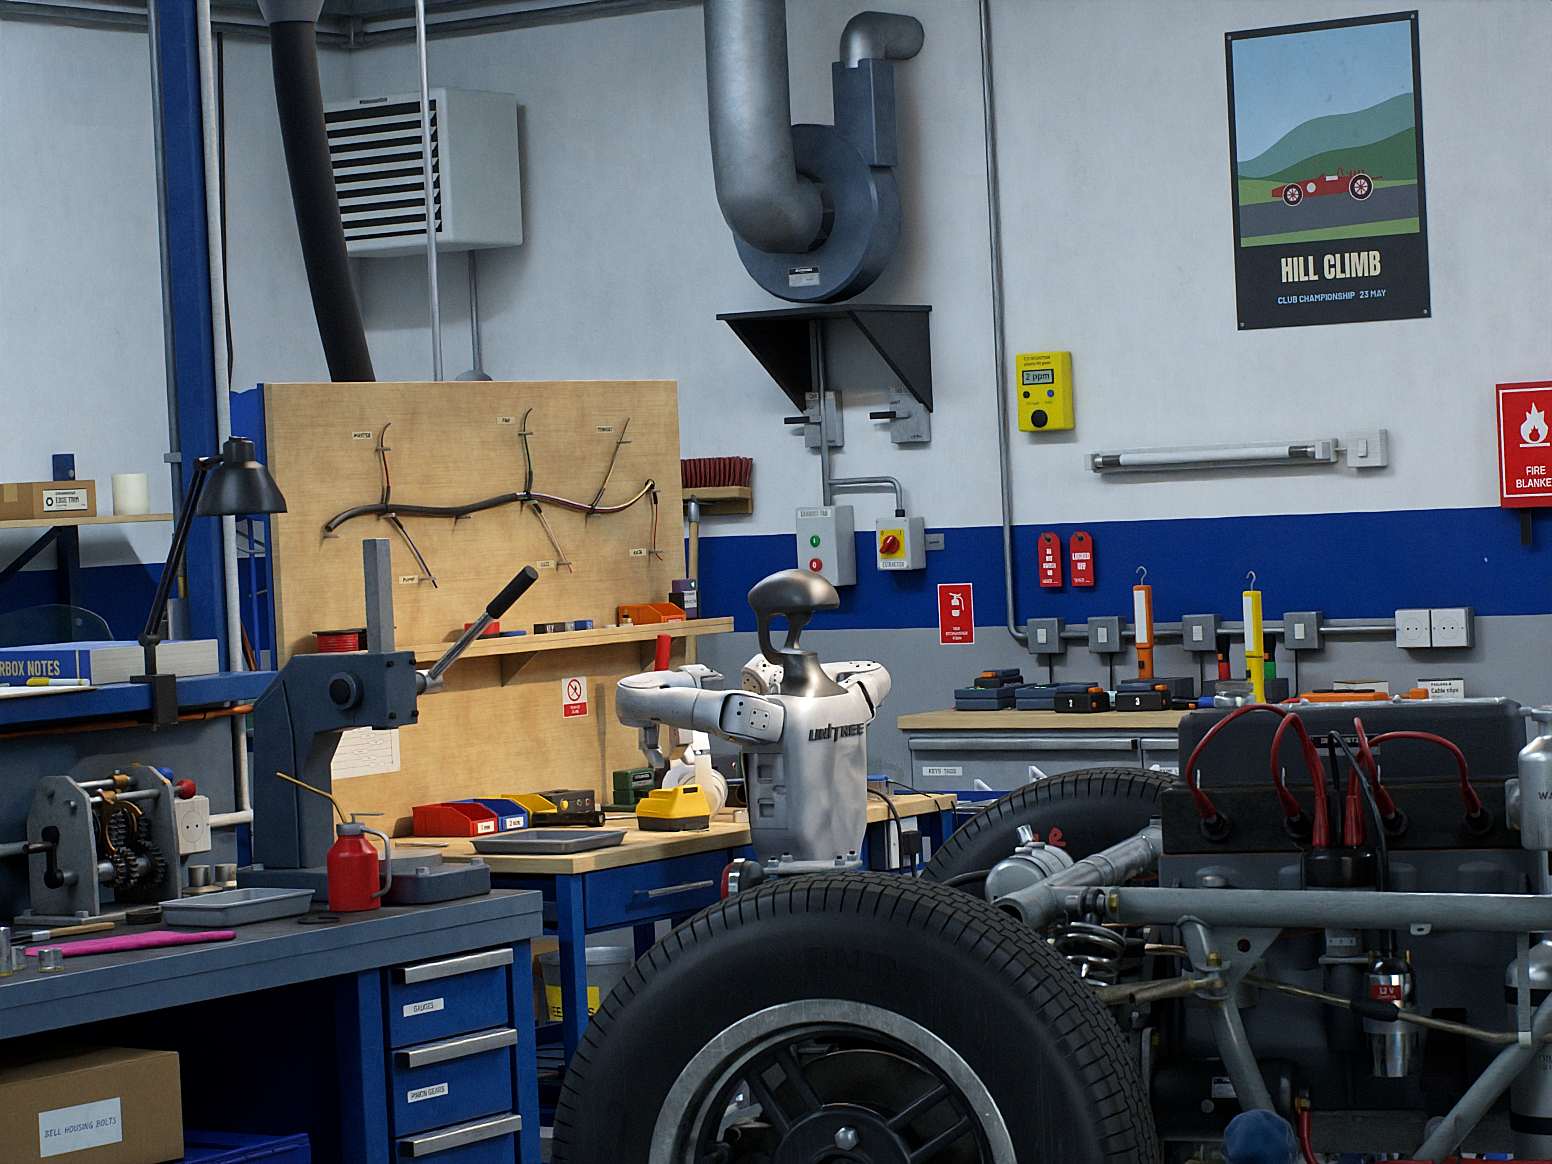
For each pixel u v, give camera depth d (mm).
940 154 9801
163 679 6080
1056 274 9627
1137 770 4986
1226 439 9382
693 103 10223
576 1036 6126
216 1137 5601
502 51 10574
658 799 6539
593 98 10407
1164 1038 4253
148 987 5348
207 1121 5980
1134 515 9535
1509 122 8932
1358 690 8781
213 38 10435
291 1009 5872
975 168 9745
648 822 6548
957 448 9814
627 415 7190
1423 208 9060
